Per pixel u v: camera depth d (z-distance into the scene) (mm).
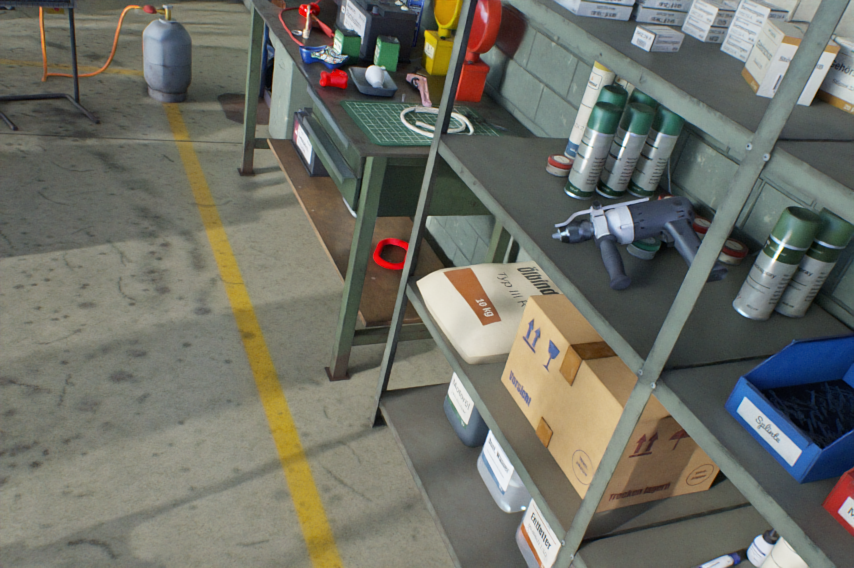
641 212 1478
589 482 1515
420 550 2023
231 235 3115
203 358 2469
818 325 1452
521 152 1886
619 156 1709
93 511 1933
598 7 1425
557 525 1485
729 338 1348
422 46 2931
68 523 1894
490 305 1848
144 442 2140
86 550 1844
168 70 3959
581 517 1407
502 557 1912
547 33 2327
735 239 1721
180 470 2084
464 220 2864
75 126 3620
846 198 913
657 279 1476
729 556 1477
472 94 2505
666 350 1183
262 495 2067
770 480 1059
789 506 1024
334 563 1939
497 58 2594
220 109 4139
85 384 2278
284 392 2412
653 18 1486
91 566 1814
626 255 1535
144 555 1860
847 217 913
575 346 1542
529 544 1887
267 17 2808
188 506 1995
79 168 3309
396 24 2614
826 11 924
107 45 4544
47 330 2438
